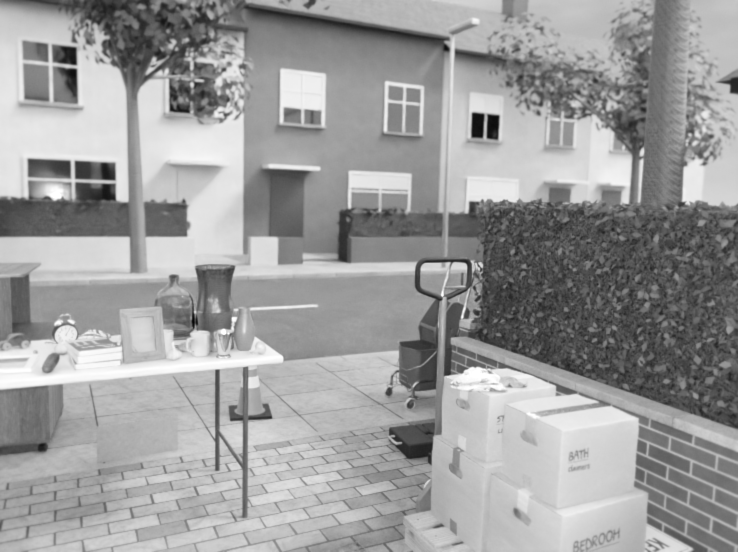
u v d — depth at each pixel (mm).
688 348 2781
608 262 3150
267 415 4106
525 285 3740
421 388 4410
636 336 3030
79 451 3498
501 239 3906
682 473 2641
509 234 3844
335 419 4120
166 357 2664
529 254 3702
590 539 2017
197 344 2675
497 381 2440
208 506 2910
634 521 2108
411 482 3219
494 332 4018
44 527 2690
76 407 4220
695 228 2736
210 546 2577
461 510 2433
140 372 2482
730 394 2612
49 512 2815
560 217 3444
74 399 4384
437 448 2581
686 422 2607
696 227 2732
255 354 2757
